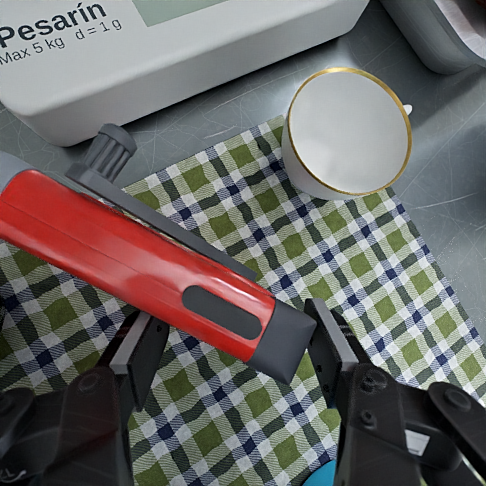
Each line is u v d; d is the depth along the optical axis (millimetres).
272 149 162
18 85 106
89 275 78
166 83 131
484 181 192
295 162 115
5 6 109
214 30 124
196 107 160
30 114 108
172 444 132
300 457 142
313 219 161
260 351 83
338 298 157
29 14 110
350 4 151
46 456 61
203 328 81
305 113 140
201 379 138
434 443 62
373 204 170
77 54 112
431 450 63
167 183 148
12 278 129
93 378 65
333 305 156
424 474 65
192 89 146
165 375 136
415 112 189
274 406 143
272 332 84
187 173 151
